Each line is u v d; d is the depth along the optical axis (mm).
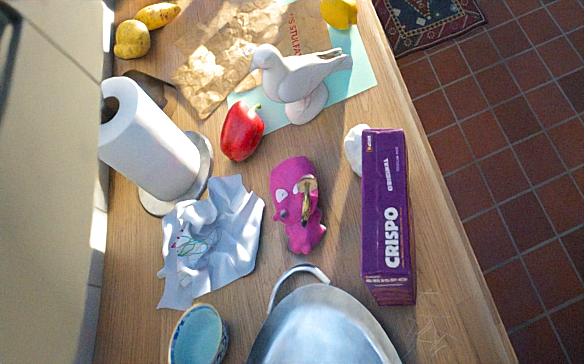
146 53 1010
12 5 244
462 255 713
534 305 1440
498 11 2055
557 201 1593
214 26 1026
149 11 1008
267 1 1047
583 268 1479
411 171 793
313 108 861
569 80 1831
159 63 991
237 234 772
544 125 1743
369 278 530
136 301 740
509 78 1867
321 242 749
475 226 1580
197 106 916
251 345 685
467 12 2063
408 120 844
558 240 1528
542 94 1812
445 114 1814
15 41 242
